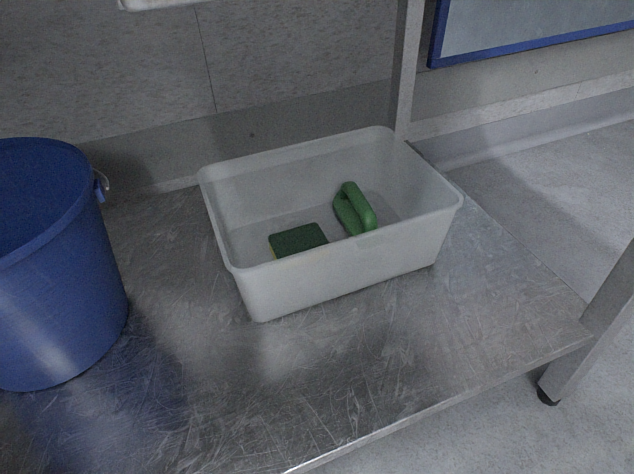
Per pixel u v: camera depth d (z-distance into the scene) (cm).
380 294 68.0
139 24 77.9
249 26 85.4
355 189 74.6
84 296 52.9
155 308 67.3
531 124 136.5
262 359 60.0
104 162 90.8
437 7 91.1
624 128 146.8
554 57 121.4
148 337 63.3
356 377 57.5
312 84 98.7
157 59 82.7
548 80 126.3
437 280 69.7
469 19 94.8
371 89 104.8
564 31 107.9
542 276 69.7
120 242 79.1
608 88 140.4
